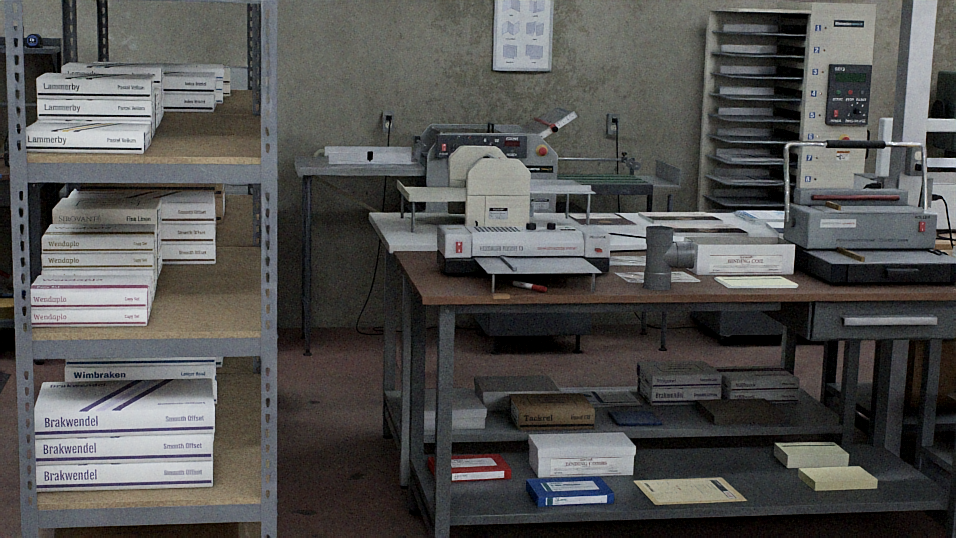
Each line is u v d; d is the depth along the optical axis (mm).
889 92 8092
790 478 4905
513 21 7673
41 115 3724
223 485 3719
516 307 4338
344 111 7634
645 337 7793
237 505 3632
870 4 7366
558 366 7131
